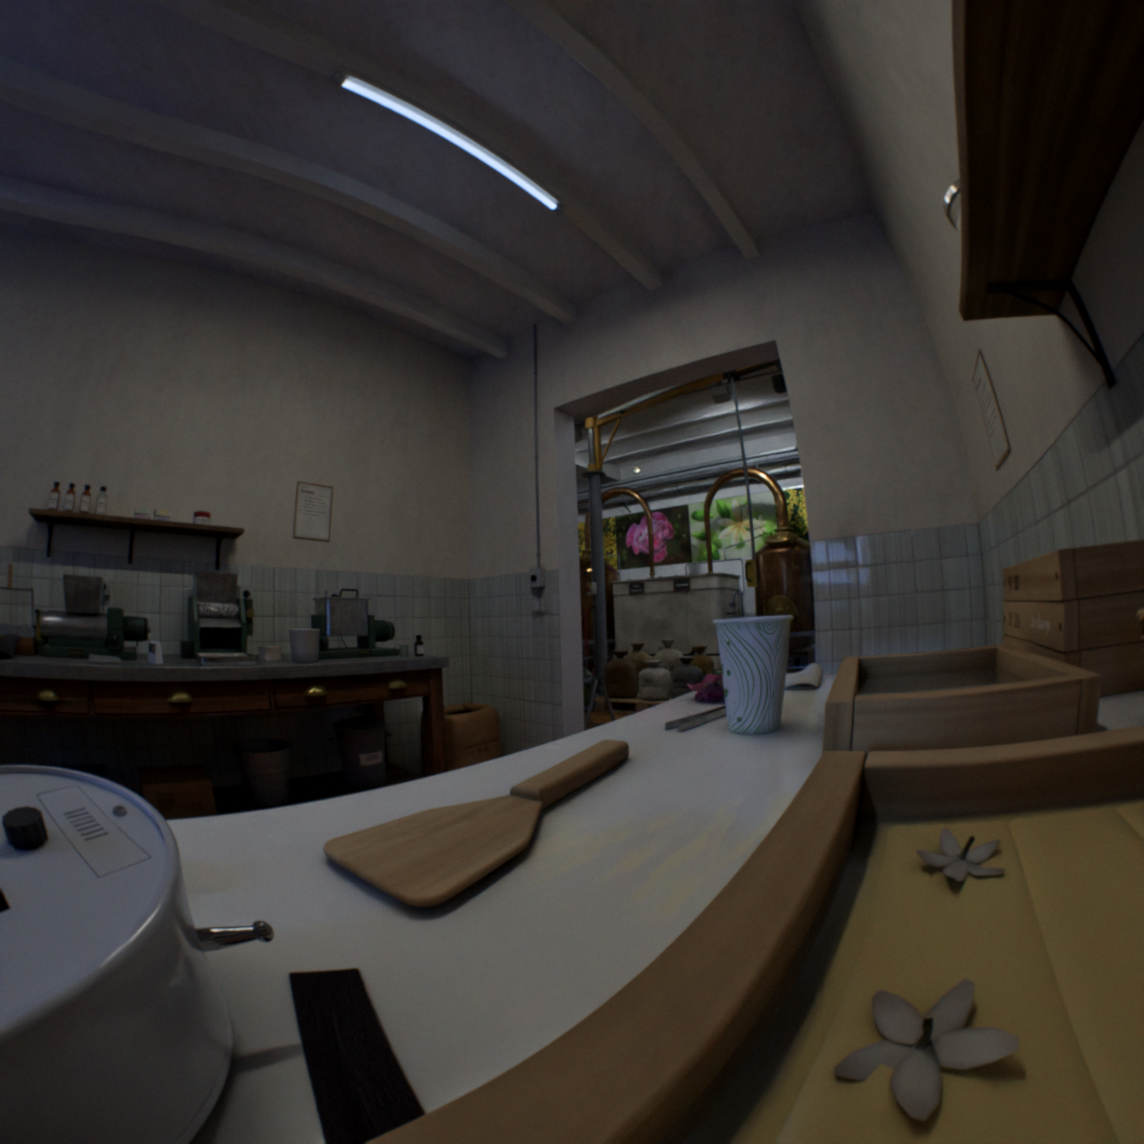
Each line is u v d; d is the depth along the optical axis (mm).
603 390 2624
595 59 880
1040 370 498
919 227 927
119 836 61
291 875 157
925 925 68
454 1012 90
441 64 913
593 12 702
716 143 1358
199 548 1859
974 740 218
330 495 2476
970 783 122
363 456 2665
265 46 535
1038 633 327
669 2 625
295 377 2294
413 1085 57
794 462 7307
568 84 1083
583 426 7523
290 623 2241
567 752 396
